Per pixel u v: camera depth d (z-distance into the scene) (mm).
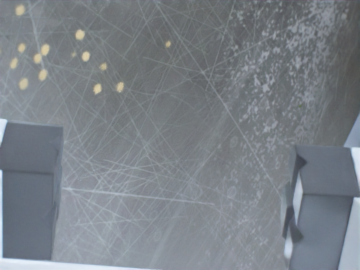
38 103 313
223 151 377
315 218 170
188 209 373
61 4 308
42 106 314
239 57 368
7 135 174
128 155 345
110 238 351
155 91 345
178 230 373
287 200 184
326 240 172
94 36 320
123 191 348
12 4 296
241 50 368
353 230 169
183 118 358
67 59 315
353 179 172
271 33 376
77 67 319
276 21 376
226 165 380
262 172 396
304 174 172
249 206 396
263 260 413
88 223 342
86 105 326
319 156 177
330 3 394
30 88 309
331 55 404
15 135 174
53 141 174
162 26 338
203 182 374
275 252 416
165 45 342
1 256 174
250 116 381
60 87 317
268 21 373
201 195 376
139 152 348
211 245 388
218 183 380
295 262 175
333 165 175
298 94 397
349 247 171
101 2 318
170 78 348
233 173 384
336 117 418
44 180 167
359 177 172
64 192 330
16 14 298
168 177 361
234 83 370
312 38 393
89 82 324
